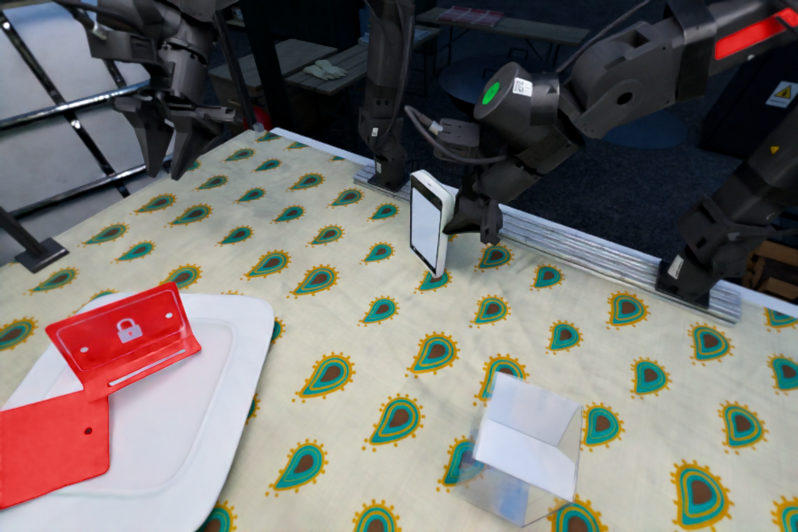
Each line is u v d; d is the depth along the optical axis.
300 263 0.619
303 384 0.473
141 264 0.622
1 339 0.524
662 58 0.300
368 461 0.411
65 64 0.870
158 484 0.379
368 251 0.637
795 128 0.366
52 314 0.553
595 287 0.576
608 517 0.373
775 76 2.088
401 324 0.534
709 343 0.507
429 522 0.372
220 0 0.419
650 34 0.310
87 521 0.355
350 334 0.523
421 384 0.471
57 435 0.396
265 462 0.411
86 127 0.961
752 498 0.382
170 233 0.674
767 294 1.419
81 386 0.463
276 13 3.927
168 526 0.353
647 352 0.498
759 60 2.137
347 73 2.273
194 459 0.395
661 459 0.408
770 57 2.054
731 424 0.433
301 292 0.576
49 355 0.481
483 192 0.427
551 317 0.539
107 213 0.716
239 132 2.596
